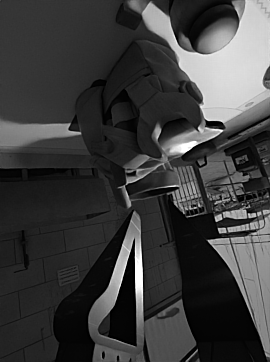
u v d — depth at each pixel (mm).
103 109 229
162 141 182
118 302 110
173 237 2732
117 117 194
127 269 116
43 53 187
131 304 106
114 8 161
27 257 1467
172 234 2740
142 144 167
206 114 391
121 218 2368
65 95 253
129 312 104
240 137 584
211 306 57
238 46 231
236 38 218
